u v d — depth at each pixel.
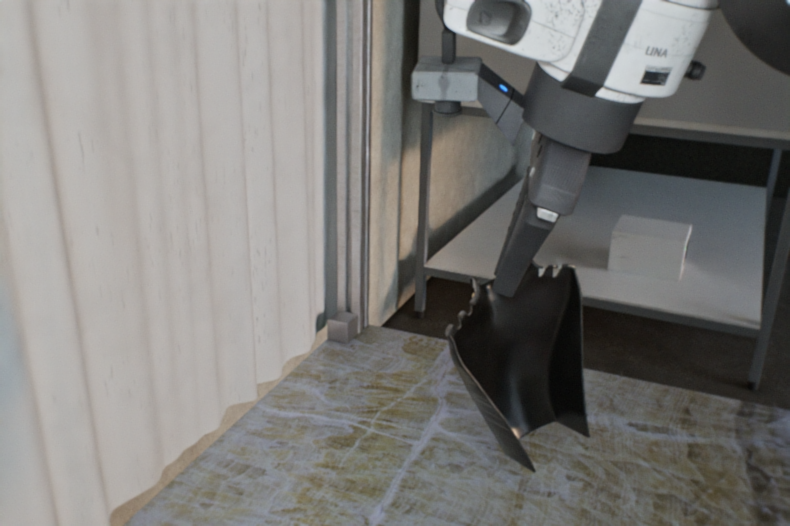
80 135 0.726
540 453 0.986
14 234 0.681
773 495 0.920
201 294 0.942
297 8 1.032
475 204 4.063
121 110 0.769
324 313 1.289
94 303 0.785
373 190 2.797
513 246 0.464
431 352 1.227
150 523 0.850
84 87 0.716
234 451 0.974
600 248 3.299
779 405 2.632
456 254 3.193
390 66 2.756
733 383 2.761
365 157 1.195
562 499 0.904
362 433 1.017
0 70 0.636
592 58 0.381
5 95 0.644
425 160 2.941
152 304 0.869
